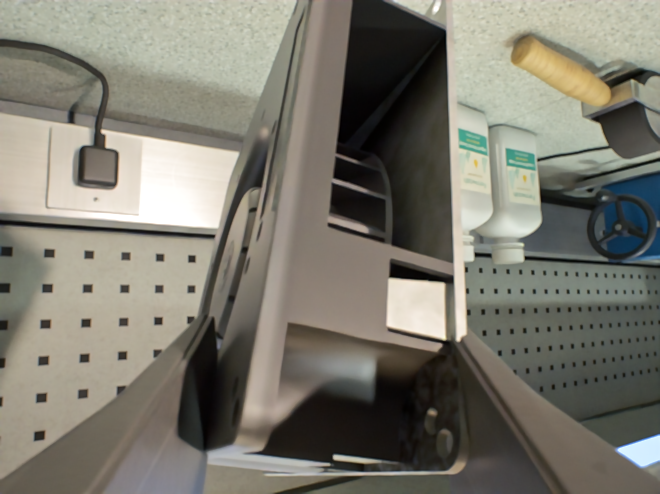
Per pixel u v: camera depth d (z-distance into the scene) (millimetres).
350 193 118
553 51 428
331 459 83
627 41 440
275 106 117
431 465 79
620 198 784
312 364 85
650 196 808
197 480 80
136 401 64
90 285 526
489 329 860
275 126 107
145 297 555
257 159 153
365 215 114
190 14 386
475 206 553
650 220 743
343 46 101
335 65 97
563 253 915
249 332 72
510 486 60
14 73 473
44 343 497
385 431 90
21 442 477
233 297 116
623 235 786
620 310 1102
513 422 61
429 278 96
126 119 589
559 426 59
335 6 105
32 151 464
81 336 516
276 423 83
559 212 924
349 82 144
